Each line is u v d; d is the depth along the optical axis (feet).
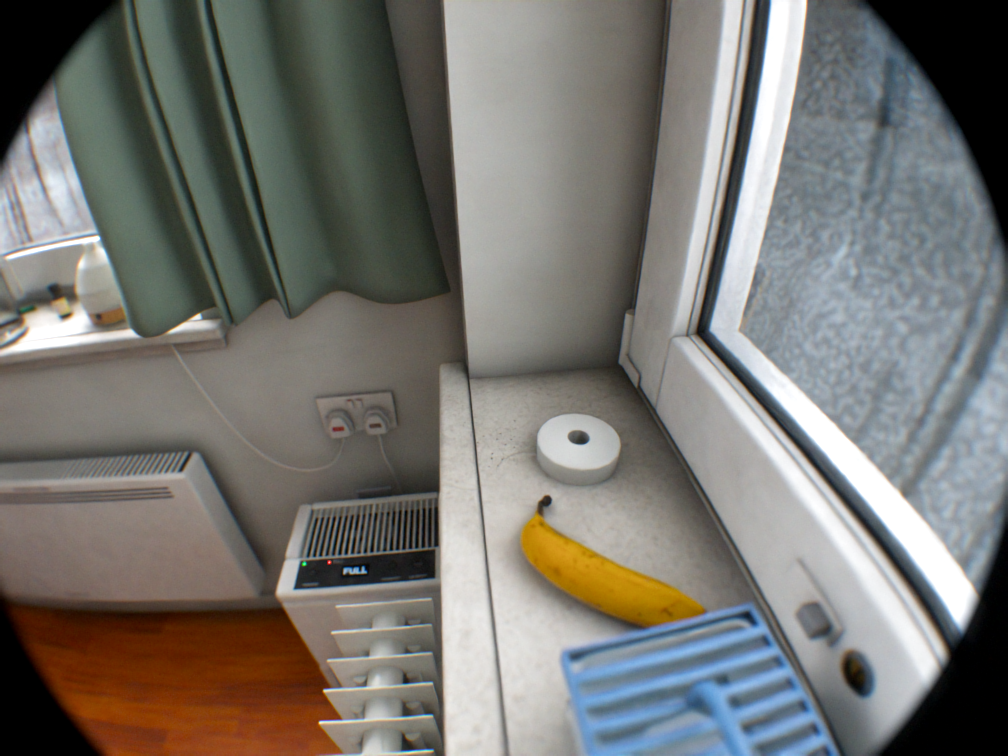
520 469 1.489
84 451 2.957
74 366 2.587
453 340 2.755
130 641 3.792
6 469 2.776
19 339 2.474
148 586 3.362
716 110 1.039
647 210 1.581
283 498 3.368
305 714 3.370
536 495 1.398
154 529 2.994
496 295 1.731
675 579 1.149
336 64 1.605
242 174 1.782
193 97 1.714
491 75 1.323
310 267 2.246
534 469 1.487
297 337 2.646
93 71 1.503
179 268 2.146
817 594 0.799
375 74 1.724
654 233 1.428
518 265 1.673
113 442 2.937
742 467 1.058
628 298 1.790
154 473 2.745
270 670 3.652
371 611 2.083
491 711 0.918
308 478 3.276
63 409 2.748
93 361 2.584
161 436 2.947
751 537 1.033
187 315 2.251
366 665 1.880
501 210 1.557
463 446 1.588
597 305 1.795
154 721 3.231
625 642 0.768
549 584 1.158
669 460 1.496
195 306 2.280
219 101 1.600
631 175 1.527
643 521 1.304
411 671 1.943
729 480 1.118
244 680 3.573
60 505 2.801
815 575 0.817
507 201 1.542
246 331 2.591
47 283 2.851
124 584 3.333
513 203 1.547
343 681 1.957
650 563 1.192
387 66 1.756
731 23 0.930
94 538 3.007
